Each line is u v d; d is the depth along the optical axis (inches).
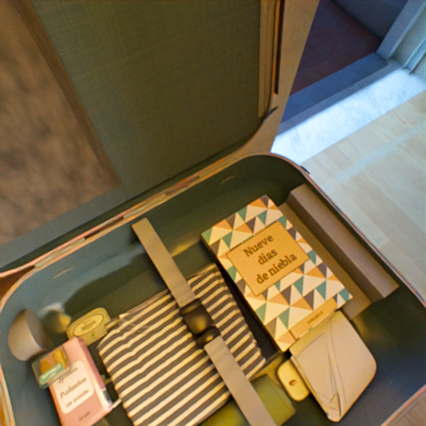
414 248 44.61
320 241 19.79
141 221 18.53
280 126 53.71
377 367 17.77
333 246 18.83
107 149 15.08
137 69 13.44
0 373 14.72
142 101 14.51
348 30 65.25
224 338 16.95
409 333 17.55
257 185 22.64
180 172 18.80
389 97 57.35
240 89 17.32
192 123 16.94
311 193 19.85
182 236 21.41
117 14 11.74
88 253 18.21
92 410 15.63
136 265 20.52
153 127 15.73
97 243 18.08
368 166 50.57
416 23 56.99
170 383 15.99
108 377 18.11
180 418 15.30
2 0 10.07
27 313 17.20
